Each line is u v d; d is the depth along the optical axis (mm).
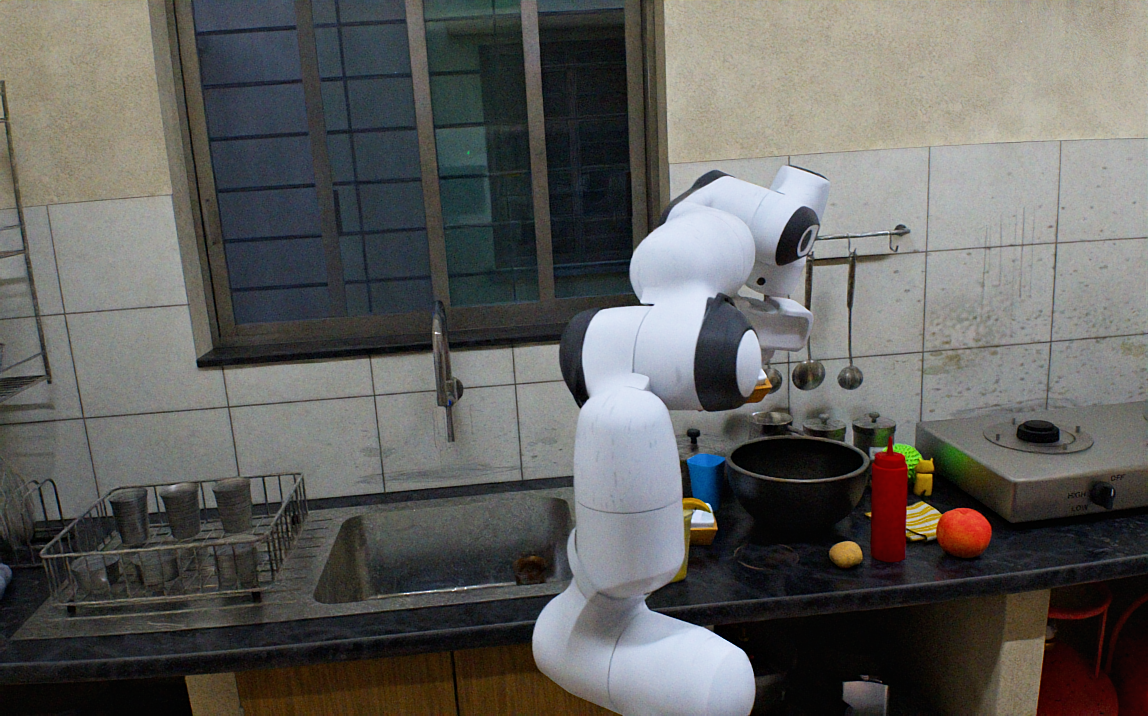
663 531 847
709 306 878
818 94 1792
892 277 1880
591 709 1384
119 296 1752
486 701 1365
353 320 1916
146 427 1814
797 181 1220
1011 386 1959
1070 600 2109
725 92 1775
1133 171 1874
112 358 1778
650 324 883
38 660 1278
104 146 1696
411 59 1809
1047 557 1417
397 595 1800
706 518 1561
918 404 1949
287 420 1836
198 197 1830
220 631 1349
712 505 1672
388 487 1887
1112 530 1492
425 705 1358
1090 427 1725
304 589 1465
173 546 1396
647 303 918
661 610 1335
